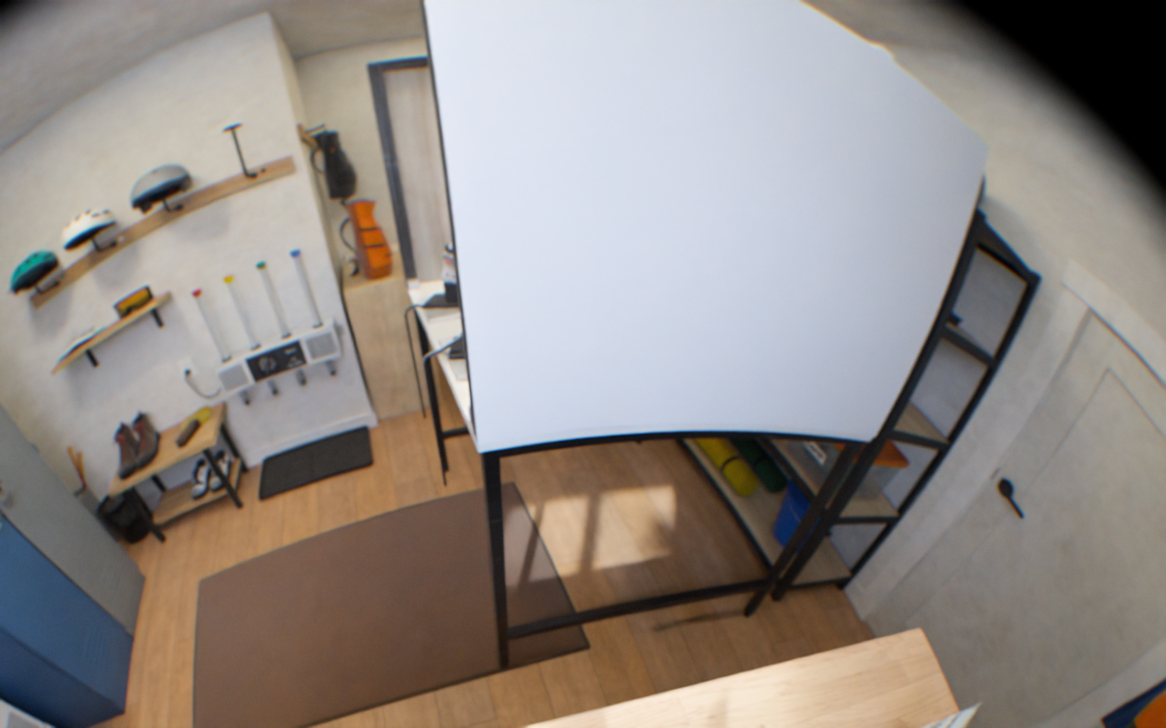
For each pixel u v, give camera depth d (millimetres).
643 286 456
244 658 1668
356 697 1574
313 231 1058
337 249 1665
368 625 1672
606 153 243
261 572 1816
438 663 1597
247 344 1476
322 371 1753
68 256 590
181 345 1331
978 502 789
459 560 1748
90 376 1214
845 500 1066
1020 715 825
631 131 202
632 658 1566
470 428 748
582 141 227
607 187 297
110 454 1663
